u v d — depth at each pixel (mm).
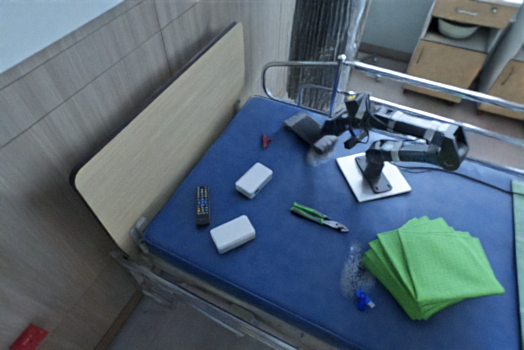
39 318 1112
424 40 2392
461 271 954
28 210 928
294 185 1273
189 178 1294
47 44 775
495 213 1187
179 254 1100
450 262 972
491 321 962
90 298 1328
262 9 1847
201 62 1248
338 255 1092
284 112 1539
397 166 1300
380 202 1221
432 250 998
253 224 1161
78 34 881
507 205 1209
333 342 972
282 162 1350
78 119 975
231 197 1238
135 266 1210
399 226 1156
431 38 2403
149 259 1284
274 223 1164
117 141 982
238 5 1592
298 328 1030
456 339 930
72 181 897
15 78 775
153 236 1140
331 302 996
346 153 1376
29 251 980
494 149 2391
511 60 2226
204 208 1184
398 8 2799
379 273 1005
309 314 976
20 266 970
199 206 1190
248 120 1504
